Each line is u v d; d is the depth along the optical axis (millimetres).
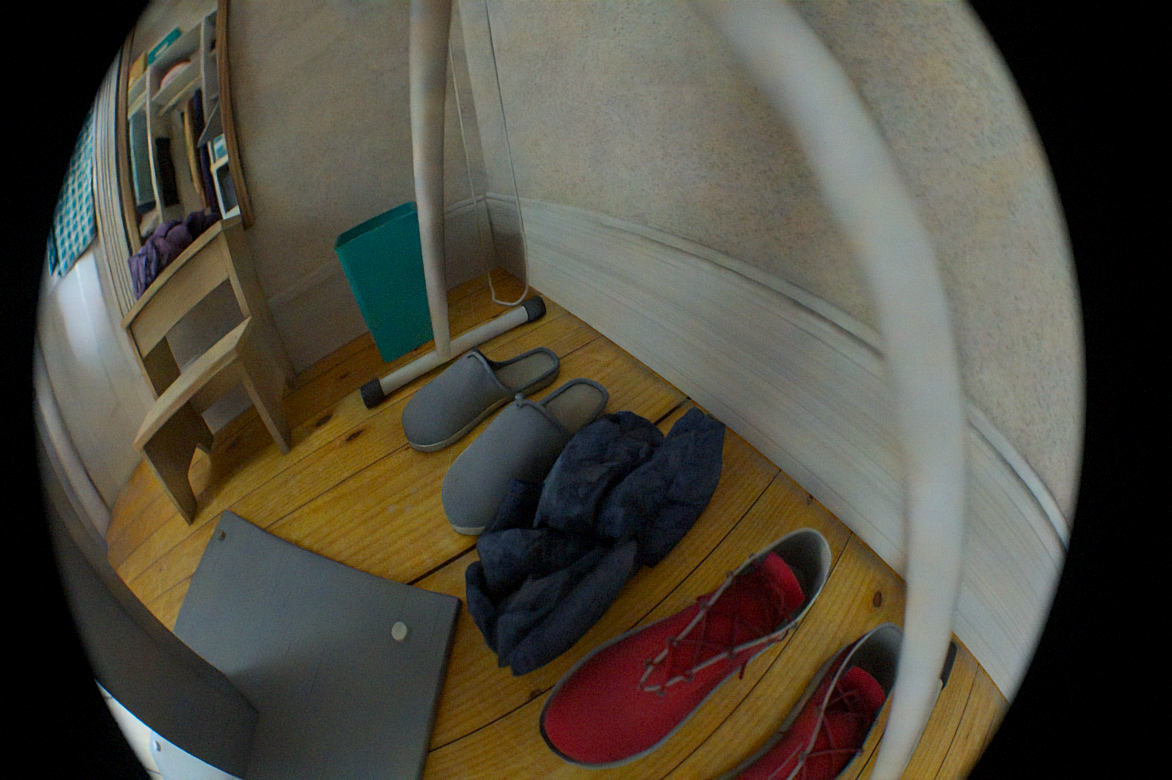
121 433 476
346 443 517
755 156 266
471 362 485
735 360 380
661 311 467
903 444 63
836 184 58
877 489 238
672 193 384
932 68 63
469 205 838
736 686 214
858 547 261
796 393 313
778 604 204
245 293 483
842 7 103
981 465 113
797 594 196
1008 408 87
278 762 143
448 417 465
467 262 906
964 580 123
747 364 365
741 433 410
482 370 486
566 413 475
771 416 356
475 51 617
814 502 319
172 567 307
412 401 479
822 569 213
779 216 273
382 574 343
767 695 198
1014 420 79
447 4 131
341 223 689
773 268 304
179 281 356
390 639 274
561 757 180
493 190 845
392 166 702
